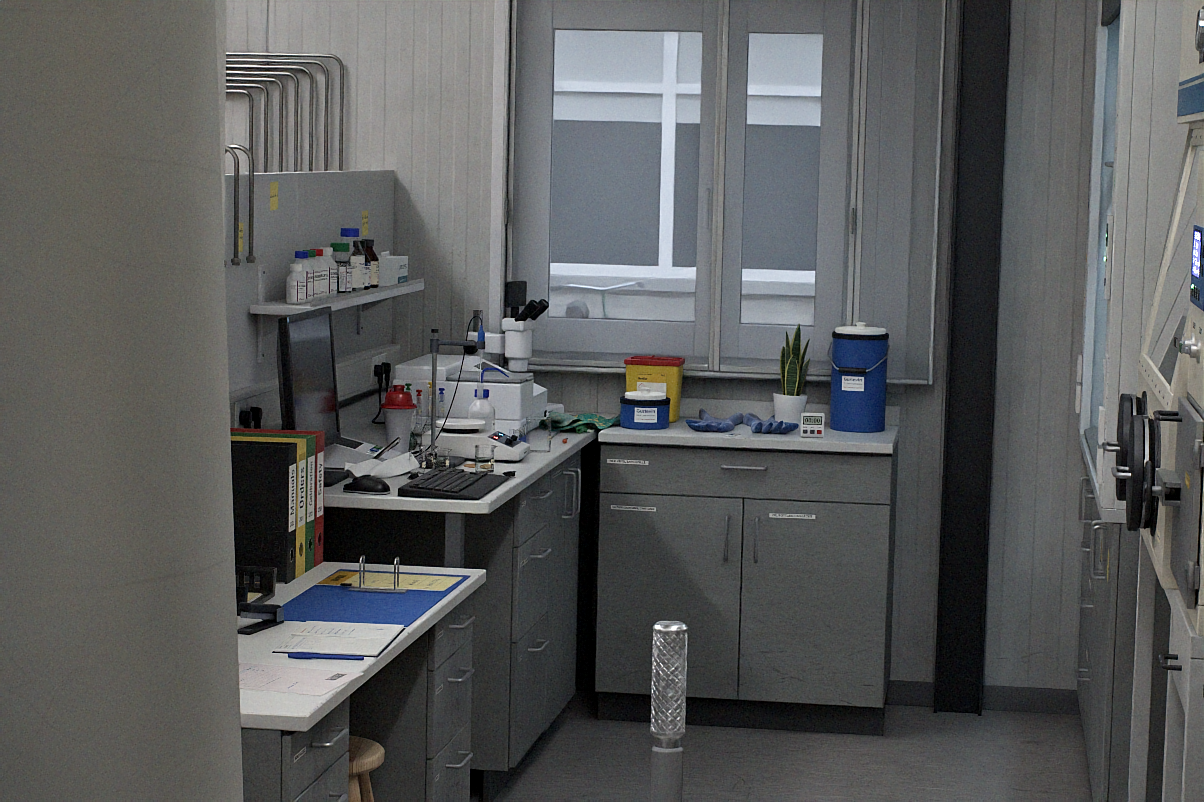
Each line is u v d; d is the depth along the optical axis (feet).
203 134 1.225
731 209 25.966
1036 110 25.713
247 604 17.063
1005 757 24.328
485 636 21.917
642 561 25.055
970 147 25.624
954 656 26.167
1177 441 15.434
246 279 21.627
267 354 22.344
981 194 25.654
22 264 1.147
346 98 26.778
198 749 1.266
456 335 26.855
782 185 25.863
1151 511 16.367
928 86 25.542
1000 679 26.349
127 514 1.201
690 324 26.192
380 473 21.082
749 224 25.953
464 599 19.574
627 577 25.094
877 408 25.423
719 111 25.910
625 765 23.660
